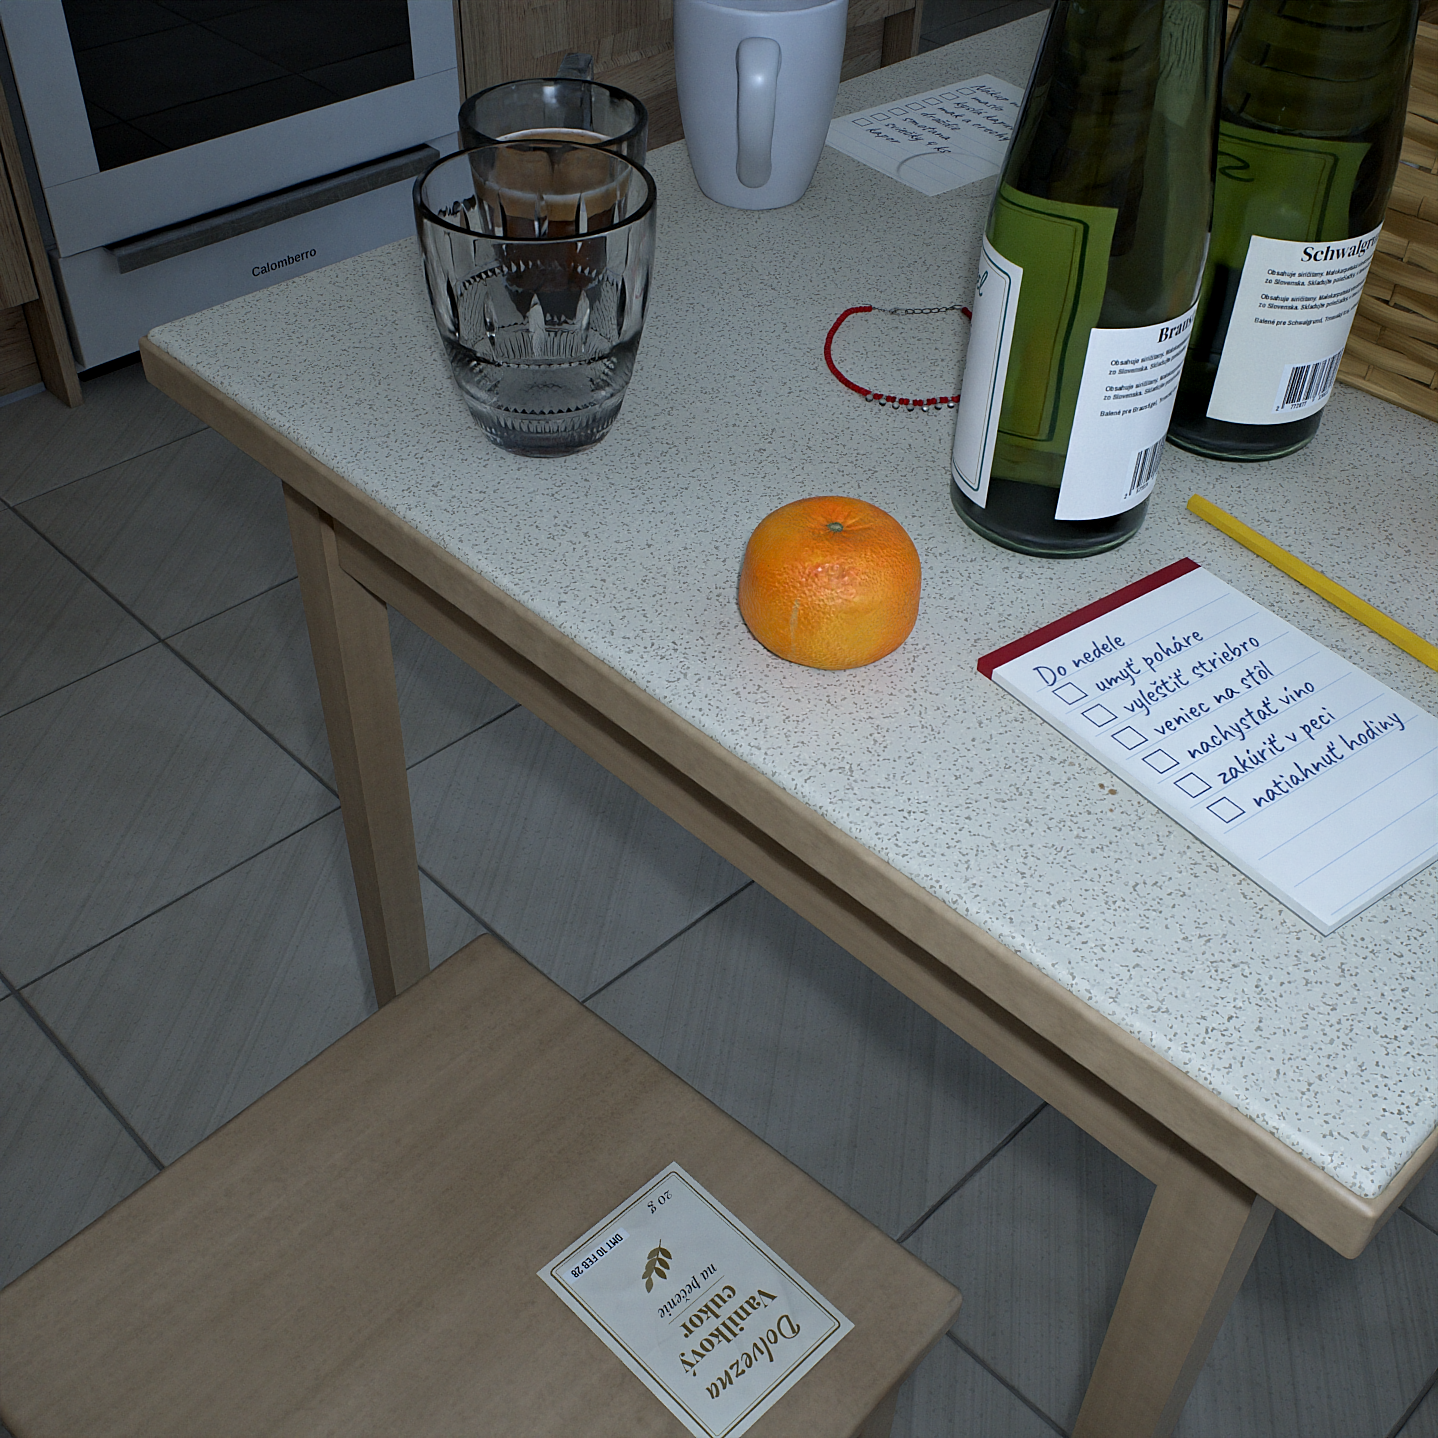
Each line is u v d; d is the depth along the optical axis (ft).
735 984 4.685
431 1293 2.346
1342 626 1.959
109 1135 4.253
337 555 2.599
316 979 4.652
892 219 2.750
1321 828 1.680
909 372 2.374
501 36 7.486
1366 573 2.040
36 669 5.613
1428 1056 1.489
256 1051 4.462
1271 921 1.605
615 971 4.707
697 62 2.590
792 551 1.790
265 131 6.772
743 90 2.469
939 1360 3.865
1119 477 1.957
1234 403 2.147
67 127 6.183
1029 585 2.001
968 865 1.649
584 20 7.746
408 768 5.318
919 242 2.688
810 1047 4.528
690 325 2.458
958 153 2.957
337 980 4.652
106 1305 2.318
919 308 2.519
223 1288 2.343
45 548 6.126
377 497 2.112
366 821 2.979
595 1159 2.519
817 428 2.253
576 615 1.930
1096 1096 1.818
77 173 6.297
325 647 2.747
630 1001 4.628
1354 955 1.576
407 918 3.200
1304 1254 4.101
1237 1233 1.719
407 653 5.736
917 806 1.709
